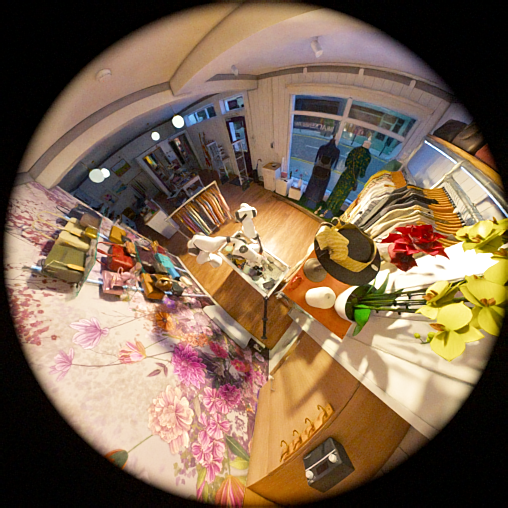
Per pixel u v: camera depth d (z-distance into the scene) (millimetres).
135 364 304
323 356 464
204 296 1885
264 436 242
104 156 1578
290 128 1682
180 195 4026
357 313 318
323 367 402
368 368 216
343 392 221
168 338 625
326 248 278
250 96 1360
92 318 273
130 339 388
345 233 282
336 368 335
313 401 278
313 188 2082
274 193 2995
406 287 258
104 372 167
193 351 690
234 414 372
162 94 537
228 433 249
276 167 2521
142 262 878
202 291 2055
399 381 111
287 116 1466
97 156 1137
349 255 250
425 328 131
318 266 490
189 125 2842
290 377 539
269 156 2567
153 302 807
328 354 444
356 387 205
